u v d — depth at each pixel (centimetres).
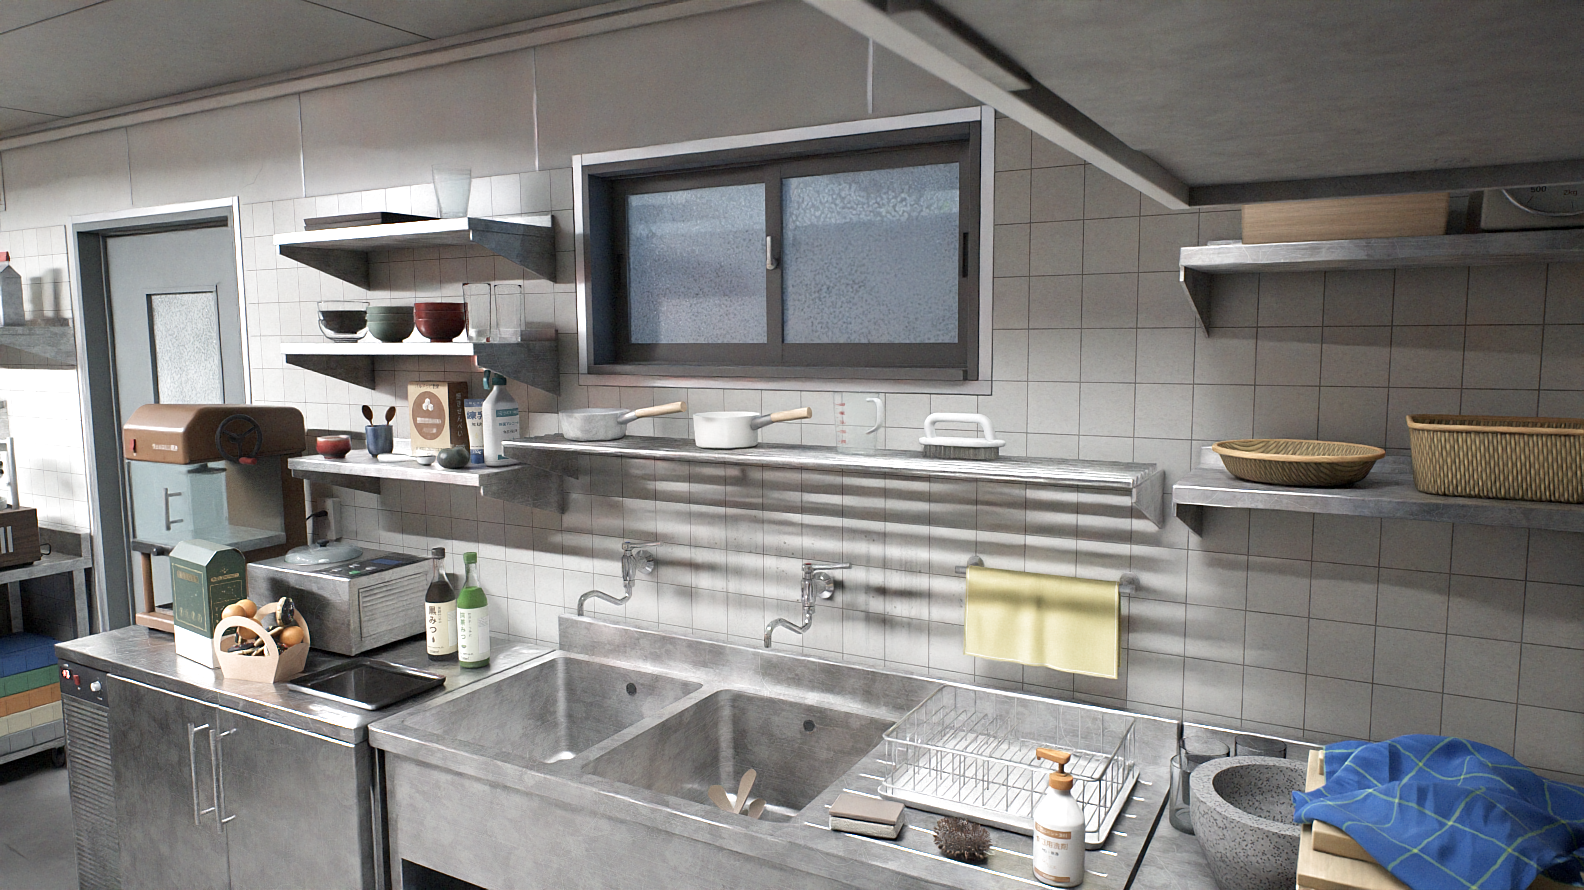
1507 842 86.1
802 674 224.6
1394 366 166.7
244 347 319.6
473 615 244.4
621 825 181.1
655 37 232.5
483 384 269.5
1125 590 185.1
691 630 243.3
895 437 212.1
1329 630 175.3
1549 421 152.3
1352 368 169.7
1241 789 153.4
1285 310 173.8
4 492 406.7
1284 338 174.3
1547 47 52.5
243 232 314.8
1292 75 57.5
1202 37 49.7
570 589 261.3
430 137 271.0
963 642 209.0
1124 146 88.6
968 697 205.6
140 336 364.0
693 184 241.0
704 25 225.8
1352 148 93.7
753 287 237.1
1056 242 191.8
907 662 215.8
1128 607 191.8
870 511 216.7
